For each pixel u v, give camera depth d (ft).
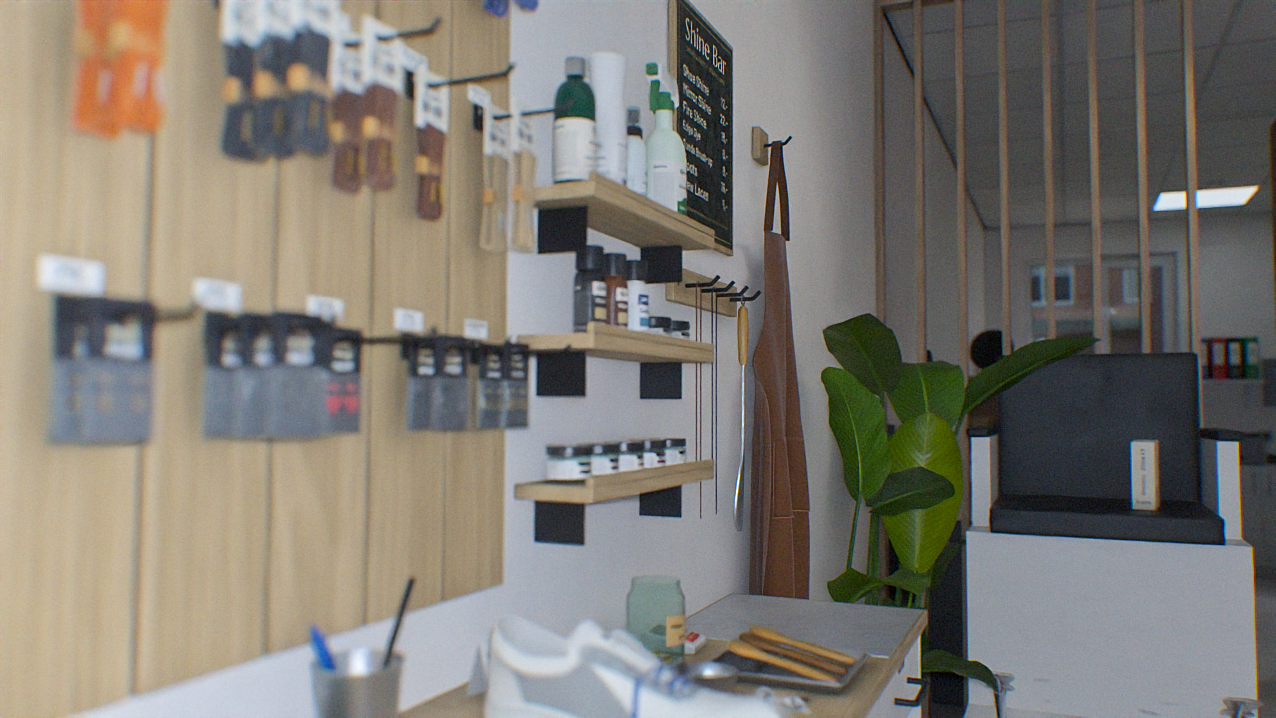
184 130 2.367
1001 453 10.014
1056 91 15.031
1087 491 9.658
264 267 2.595
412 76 3.189
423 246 3.240
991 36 12.818
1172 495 9.363
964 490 10.811
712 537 6.009
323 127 2.348
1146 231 10.217
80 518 2.100
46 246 2.041
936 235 16.793
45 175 2.041
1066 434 9.757
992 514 8.499
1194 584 7.958
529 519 3.979
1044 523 8.323
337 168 2.776
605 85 4.248
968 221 22.448
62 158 2.077
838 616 5.538
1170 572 8.031
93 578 2.125
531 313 4.024
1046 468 9.819
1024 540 8.493
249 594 2.527
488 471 3.578
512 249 3.895
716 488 5.643
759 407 6.490
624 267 4.306
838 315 9.449
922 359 11.068
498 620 2.978
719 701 2.683
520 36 3.983
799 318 8.066
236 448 2.497
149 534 2.256
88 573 2.114
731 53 6.355
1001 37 10.907
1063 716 8.232
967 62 13.774
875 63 11.464
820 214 8.829
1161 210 24.047
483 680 3.394
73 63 2.104
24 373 1.993
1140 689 8.074
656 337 4.315
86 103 2.019
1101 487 9.608
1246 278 24.328
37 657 2.007
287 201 2.676
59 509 2.056
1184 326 24.822
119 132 2.091
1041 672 8.383
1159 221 25.178
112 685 2.162
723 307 6.077
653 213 4.309
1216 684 7.859
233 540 2.482
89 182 2.133
